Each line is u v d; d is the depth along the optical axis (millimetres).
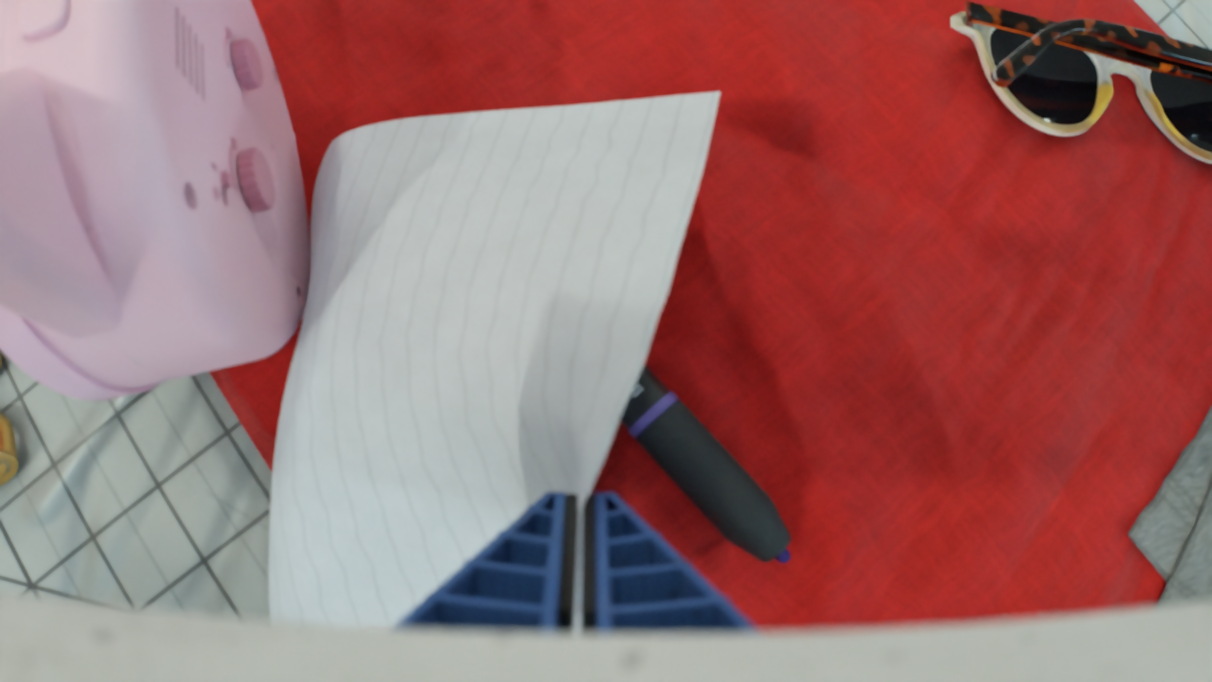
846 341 218
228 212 150
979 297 222
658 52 241
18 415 210
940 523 206
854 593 201
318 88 236
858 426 212
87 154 118
